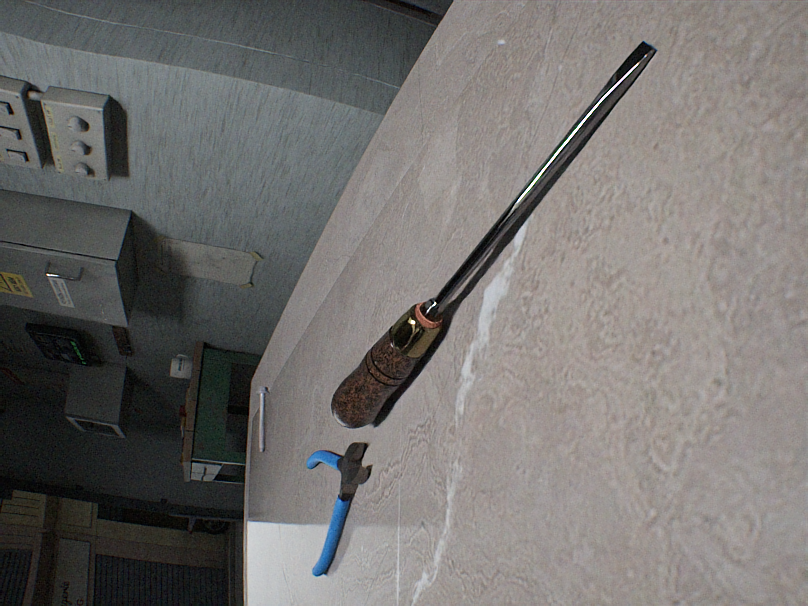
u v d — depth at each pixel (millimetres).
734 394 102
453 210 257
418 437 253
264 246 1355
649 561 114
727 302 108
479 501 193
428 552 223
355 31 1011
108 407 2165
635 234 140
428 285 271
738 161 107
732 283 107
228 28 860
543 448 164
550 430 162
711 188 115
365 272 380
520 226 198
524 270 191
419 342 239
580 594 133
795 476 83
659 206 132
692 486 108
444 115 293
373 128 966
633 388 133
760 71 101
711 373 109
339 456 356
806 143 89
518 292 193
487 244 202
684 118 125
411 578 233
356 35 1006
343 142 1000
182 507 3344
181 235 1280
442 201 271
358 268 400
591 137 164
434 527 222
